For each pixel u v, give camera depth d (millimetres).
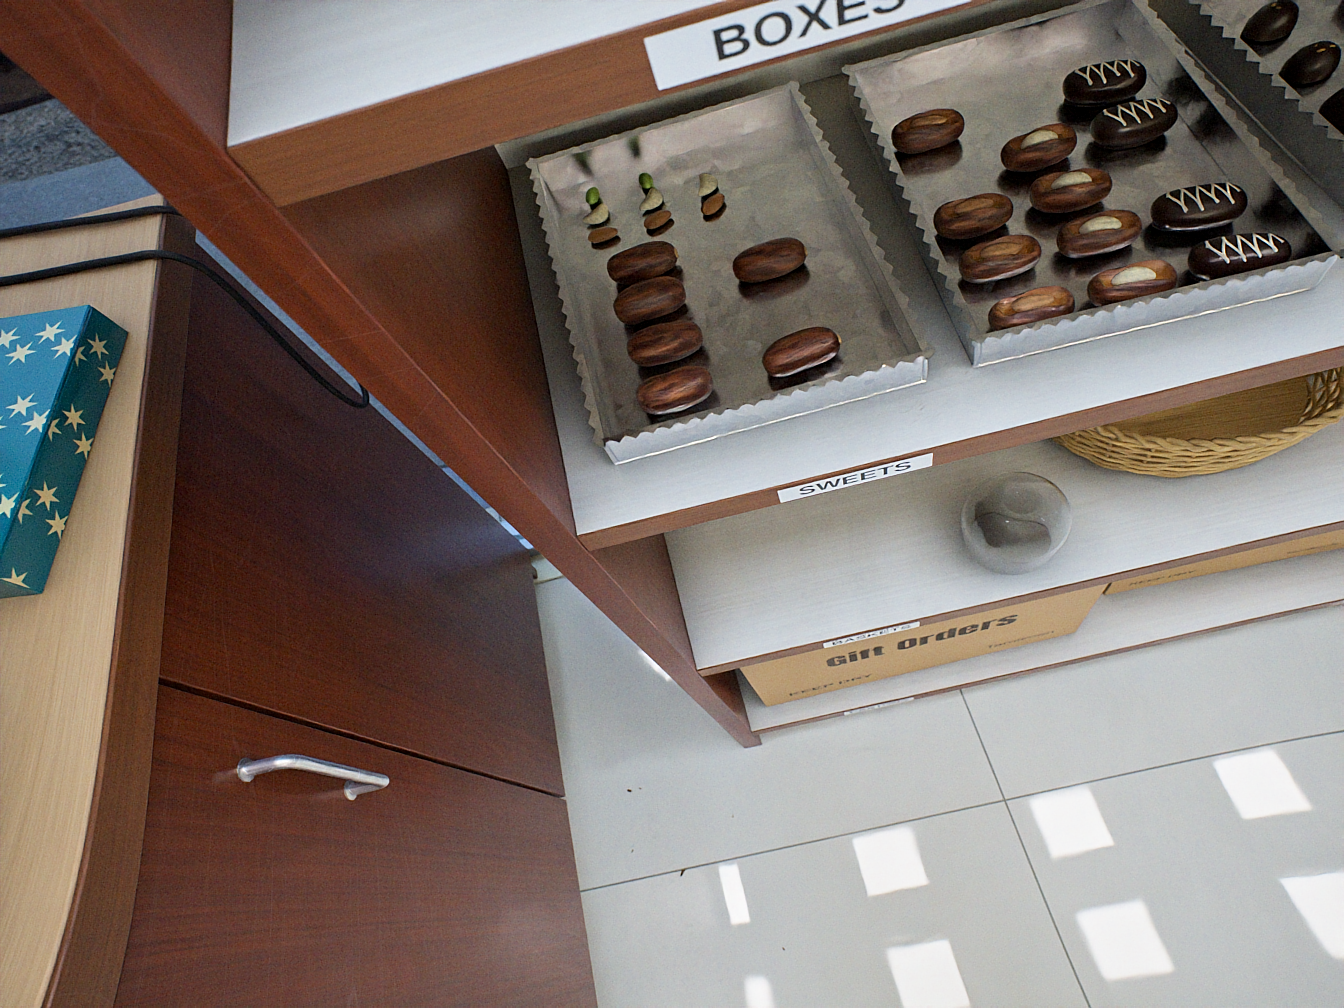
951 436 518
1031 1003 1061
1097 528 848
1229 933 1059
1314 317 510
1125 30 635
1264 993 1033
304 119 255
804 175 638
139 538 533
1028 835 1145
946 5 256
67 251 670
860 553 882
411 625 895
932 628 997
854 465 521
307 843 623
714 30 250
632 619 680
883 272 545
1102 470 875
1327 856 1079
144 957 470
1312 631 1197
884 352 552
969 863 1142
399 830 749
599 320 610
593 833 1251
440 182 487
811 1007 1100
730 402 556
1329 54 576
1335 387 829
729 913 1169
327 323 325
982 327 547
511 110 261
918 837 1169
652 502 536
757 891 1175
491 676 1064
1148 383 510
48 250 675
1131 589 1169
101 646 491
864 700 1170
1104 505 857
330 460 838
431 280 412
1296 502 823
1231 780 1131
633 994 1145
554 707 1351
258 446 724
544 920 989
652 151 666
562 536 524
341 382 916
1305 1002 1026
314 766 600
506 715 1072
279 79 268
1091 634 1155
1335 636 1189
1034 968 1076
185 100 243
